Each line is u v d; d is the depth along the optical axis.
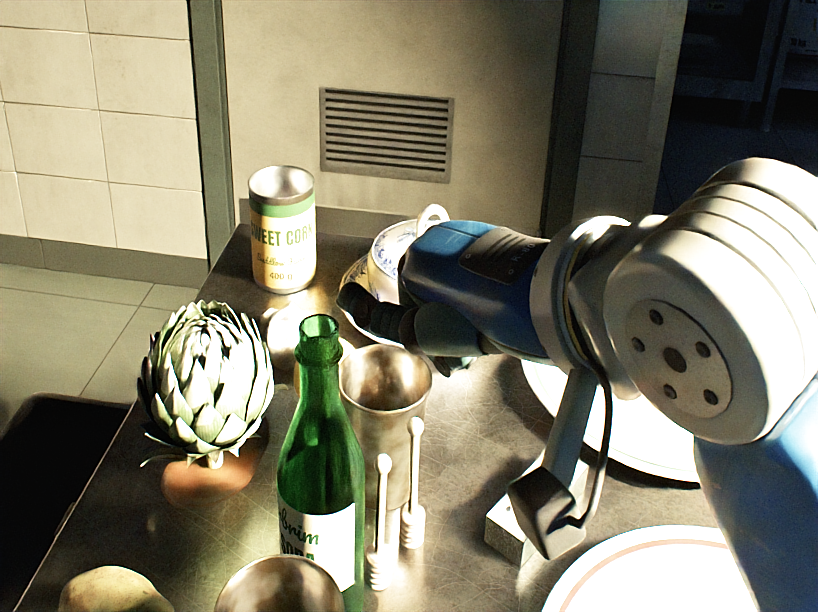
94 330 2.322
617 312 0.291
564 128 2.070
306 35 2.104
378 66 2.105
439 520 0.664
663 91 2.000
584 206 2.164
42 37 2.240
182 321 0.672
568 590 0.589
